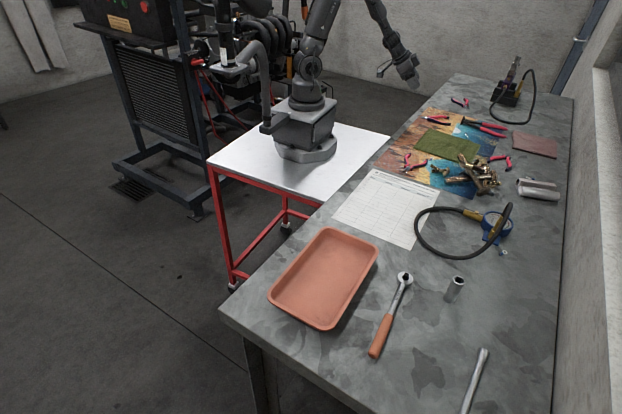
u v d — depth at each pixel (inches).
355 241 30.90
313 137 46.06
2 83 127.21
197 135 77.51
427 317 26.20
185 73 68.52
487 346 24.58
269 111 40.93
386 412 20.85
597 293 22.45
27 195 88.64
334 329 25.02
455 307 27.04
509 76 58.37
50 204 86.42
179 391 53.89
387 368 22.97
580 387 19.60
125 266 72.48
